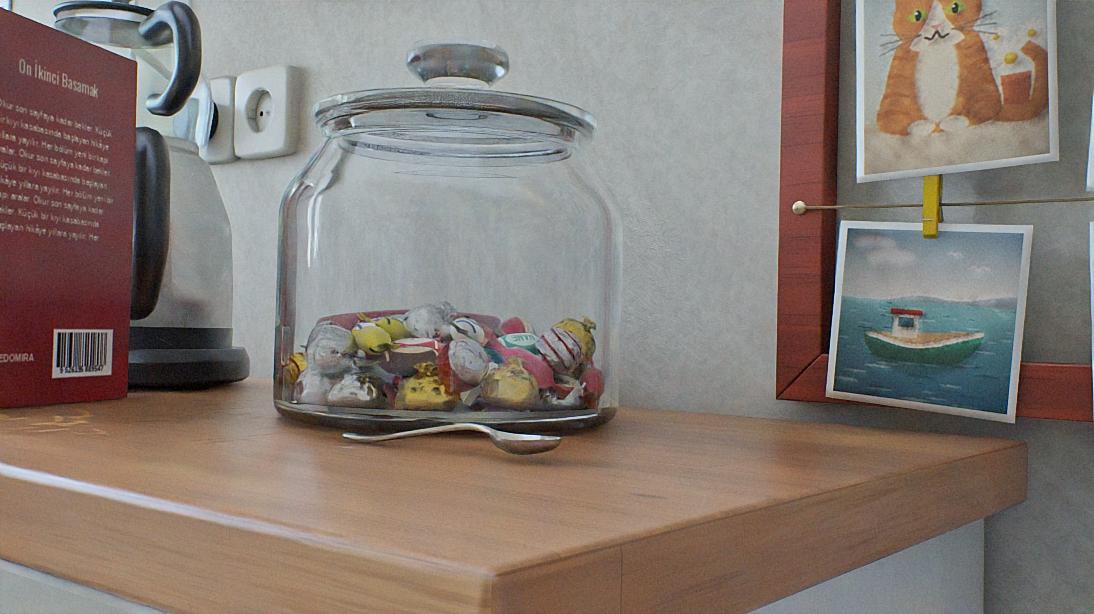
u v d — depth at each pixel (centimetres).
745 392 65.4
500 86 78.9
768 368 64.4
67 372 59.9
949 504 44.2
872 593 43.0
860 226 58.6
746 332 65.4
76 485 32.4
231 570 27.2
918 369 56.5
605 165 72.6
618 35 72.3
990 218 56.6
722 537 29.2
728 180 66.6
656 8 70.4
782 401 63.8
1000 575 55.8
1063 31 54.7
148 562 29.7
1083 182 53.9
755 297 65.1
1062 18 54.8
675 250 68.9
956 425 57.4
